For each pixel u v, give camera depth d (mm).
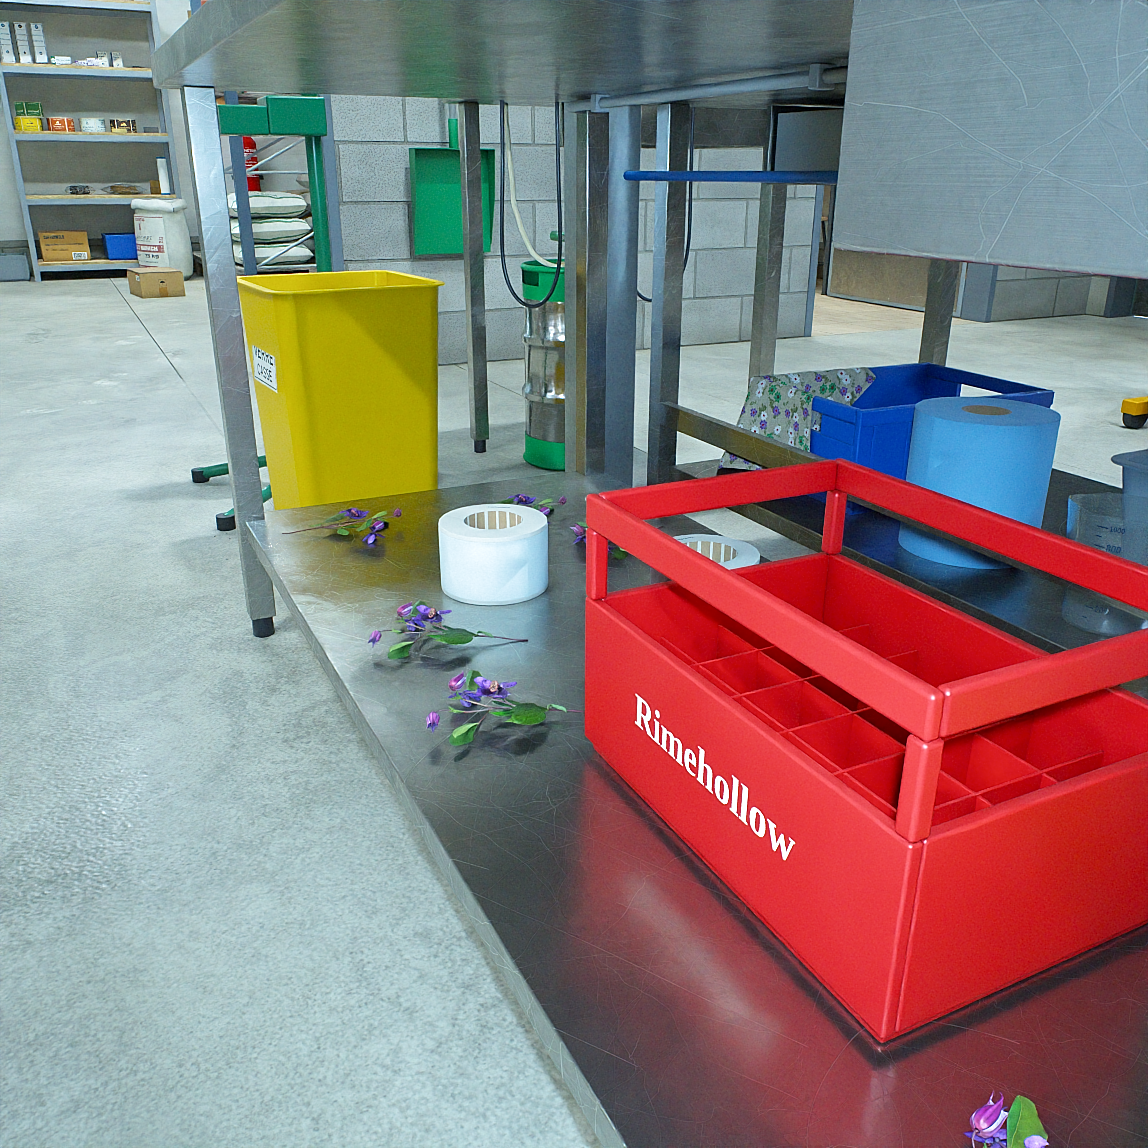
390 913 1045
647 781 855
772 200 2095
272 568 1407
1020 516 1381
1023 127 208
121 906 1053
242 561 1615
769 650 926
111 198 7042
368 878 1096
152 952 992
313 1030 902
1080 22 193
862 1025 651
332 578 1364
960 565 1409
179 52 1129
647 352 4314
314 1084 849
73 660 1583
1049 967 699
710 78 1225
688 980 687
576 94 1482
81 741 1358
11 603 1791
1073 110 197
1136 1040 640
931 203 232
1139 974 693
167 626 1702
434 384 1894
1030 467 1356
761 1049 633
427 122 3672
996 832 603
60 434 2942
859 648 589
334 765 1305
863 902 617
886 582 944
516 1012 922
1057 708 793
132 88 7242
